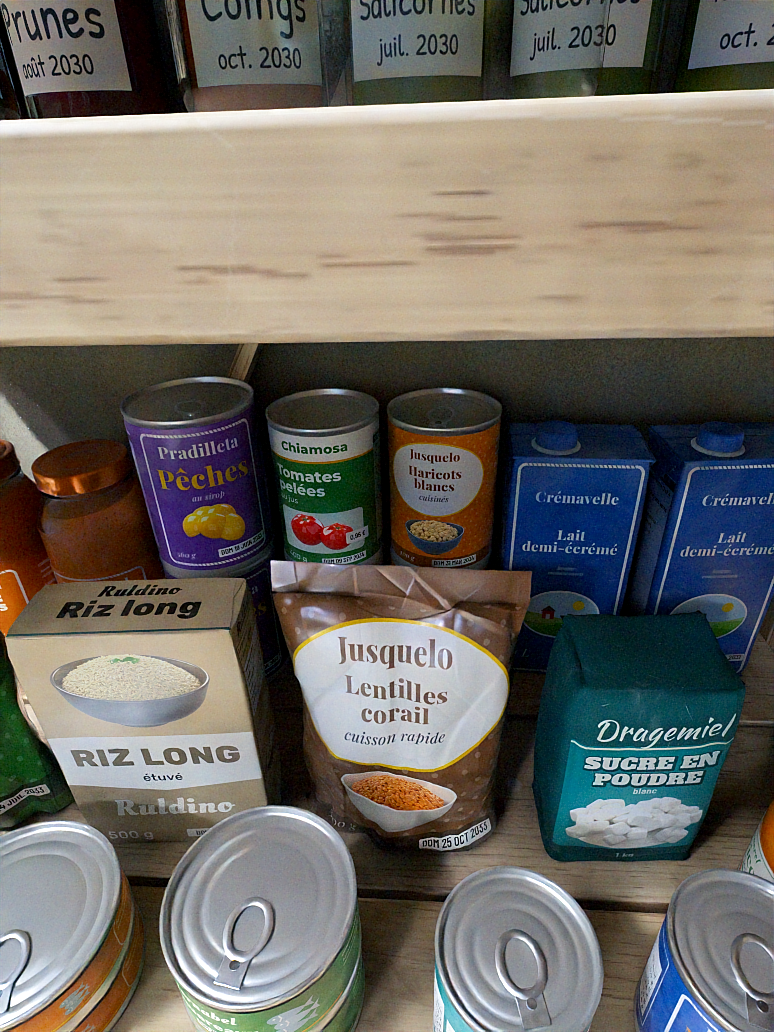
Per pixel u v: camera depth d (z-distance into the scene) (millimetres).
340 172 54
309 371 476
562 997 243
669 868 362
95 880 310
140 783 354
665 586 438
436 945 257
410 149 53
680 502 403
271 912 266
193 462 385
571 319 59
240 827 302
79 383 494
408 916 344
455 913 271
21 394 502
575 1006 240
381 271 58
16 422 516
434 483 393
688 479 394
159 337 63
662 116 50
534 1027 234
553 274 57
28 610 317
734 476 393
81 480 415
